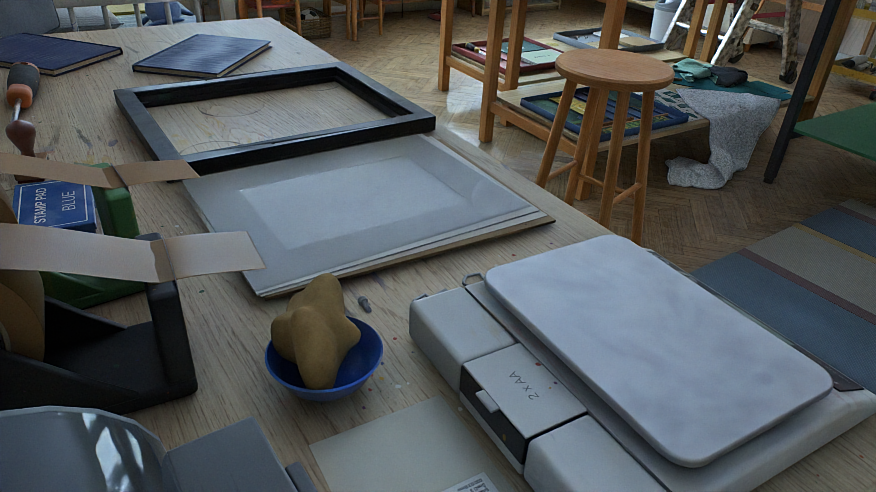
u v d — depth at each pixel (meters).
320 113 0.799
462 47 3.235
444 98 3.182
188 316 0.446
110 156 0.662
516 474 0.346
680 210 2.270
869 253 2.062
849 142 2.294
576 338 0.372
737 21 3.321
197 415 0.370
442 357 0.391
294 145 0.669
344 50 3.844
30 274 0.341
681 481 0.306
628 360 0.358
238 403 0.379
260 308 0.458
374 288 0.486
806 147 2.856
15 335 0.322
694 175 2.496
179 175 0.460
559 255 0.449
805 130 2.378
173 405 0.376
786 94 2.843
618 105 1.601
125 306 0.452
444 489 0.335
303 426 0.367
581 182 2.258
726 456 0.320
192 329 0.435
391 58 3.747
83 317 0.392
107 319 0.405
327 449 0.354
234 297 0.467
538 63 2.997
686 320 0.392
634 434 0.330
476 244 0.548
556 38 3.490
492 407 0.341
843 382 0.386
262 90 0.855
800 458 0.352
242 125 0.752
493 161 0.699
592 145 2.183
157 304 0.338
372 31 4.280
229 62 0.927
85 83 0.851
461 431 0.369
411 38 4.172
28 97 0.757
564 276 0.427
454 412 0.382
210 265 0.366
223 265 0.368
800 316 1.749
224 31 1.119
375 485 0.335
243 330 0.436
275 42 1.074
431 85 3.348
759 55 4.249
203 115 0.773
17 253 0.318
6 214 0.396
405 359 0.420
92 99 0.801
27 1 1.764
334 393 0.362
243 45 1.008
